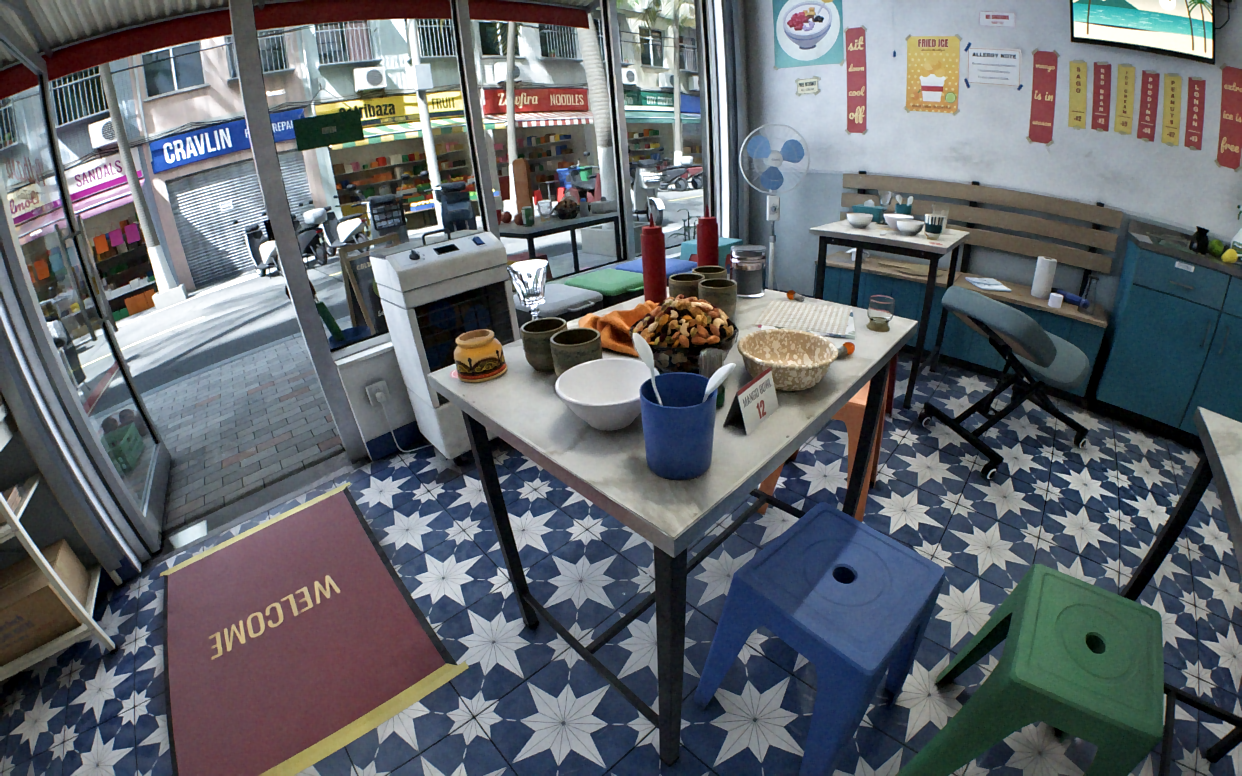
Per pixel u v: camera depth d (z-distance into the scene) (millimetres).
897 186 2367
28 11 955
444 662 1085
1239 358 1041
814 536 790
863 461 1035
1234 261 1017
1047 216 1836
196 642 1094
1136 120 1290
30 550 797
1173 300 1242
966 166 2067
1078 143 1568
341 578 1349
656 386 537
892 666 862
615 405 558
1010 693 488
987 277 2193
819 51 2377
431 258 1530
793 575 721
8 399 867
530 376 793
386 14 2651
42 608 849
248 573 1364
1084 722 403
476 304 1951
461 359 777
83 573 1095
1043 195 1788
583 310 1947
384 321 2978
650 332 697
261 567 1390
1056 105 1572
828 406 622
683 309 678
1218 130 975
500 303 1807
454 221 5062
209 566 1387
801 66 2505
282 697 971
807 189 2849
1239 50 721
